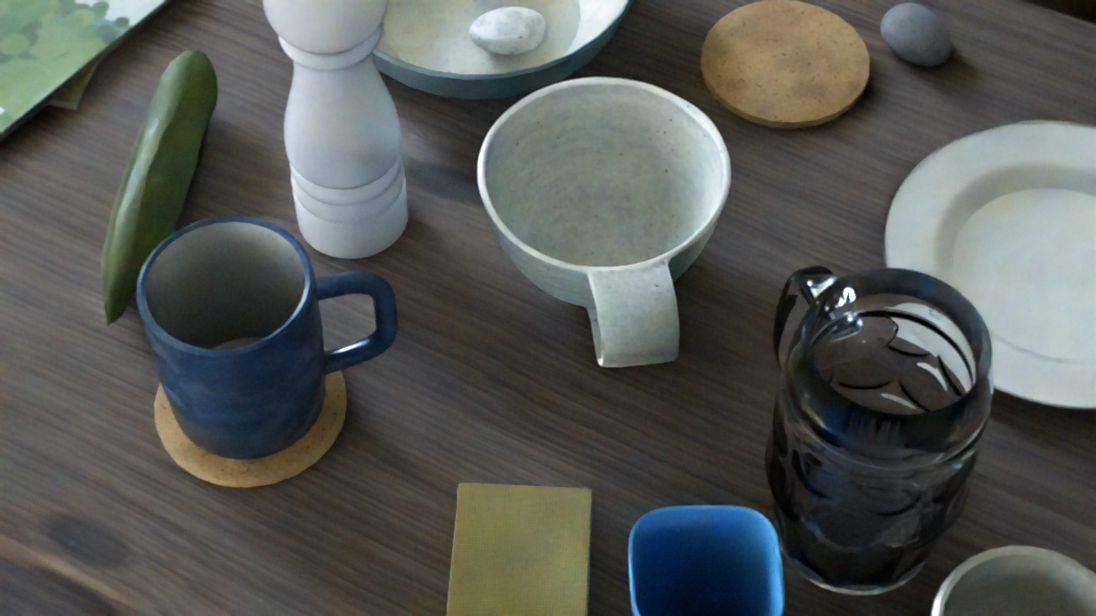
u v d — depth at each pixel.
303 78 0.973
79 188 1.093
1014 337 1.025
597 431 0.998
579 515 0.941
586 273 0.960
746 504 0.973
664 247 1.044
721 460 0.988
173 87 1.083
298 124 0.996
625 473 0.983
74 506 0.973
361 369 1.021
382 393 1.012
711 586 0.900
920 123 1.119
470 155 1.106
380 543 0.960
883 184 1.093
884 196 1.088
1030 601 0.877
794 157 1.105
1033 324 1.030
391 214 1.049
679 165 1.040
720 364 1.022
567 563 0.926
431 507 0.972
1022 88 1.135
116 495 0.977
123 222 1.040
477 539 0.934
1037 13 1.170
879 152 1.107
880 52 1.152
